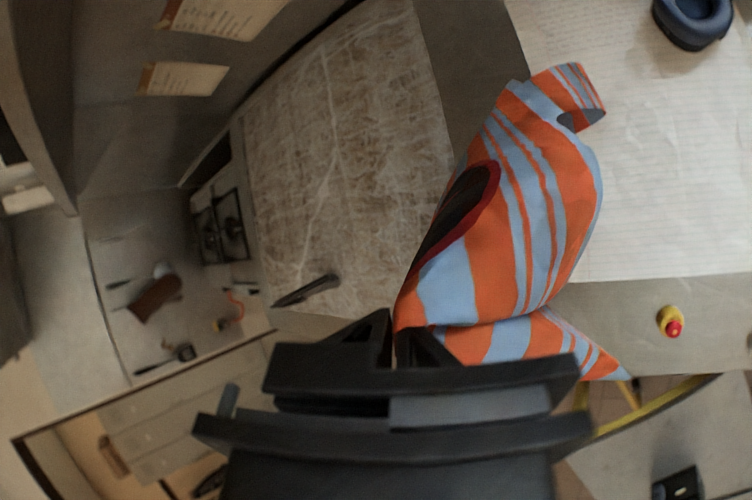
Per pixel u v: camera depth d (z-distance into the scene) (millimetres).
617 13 179
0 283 434
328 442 58
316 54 448
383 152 415
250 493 50
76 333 780
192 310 1248
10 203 222
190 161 950
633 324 254
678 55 153
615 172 239
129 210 1019
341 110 444
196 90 507
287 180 571
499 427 56
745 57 93
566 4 210
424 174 383
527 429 54
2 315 408
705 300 192
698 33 107
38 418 533
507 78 284
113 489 1518
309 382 71
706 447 218
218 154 927
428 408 65
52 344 676
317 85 463
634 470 310
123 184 878
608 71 212
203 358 1264
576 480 1050
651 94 190
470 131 330
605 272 268
